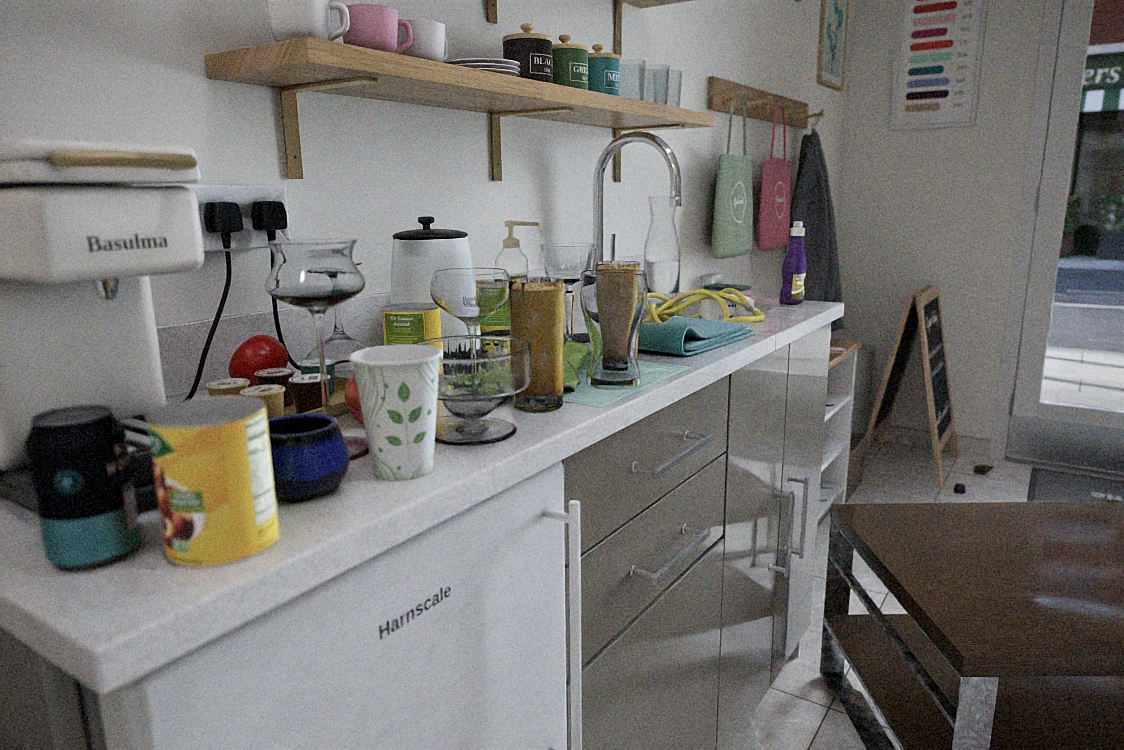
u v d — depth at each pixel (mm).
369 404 660
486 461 725
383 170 1236
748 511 1415
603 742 1030
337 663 607
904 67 3244
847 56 3320
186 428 499
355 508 620
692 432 1160
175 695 494
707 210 2299
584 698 970
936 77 3186
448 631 718
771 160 2497
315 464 622
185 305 989
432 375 669
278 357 982
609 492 964
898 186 3359
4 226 554
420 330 994
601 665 998
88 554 514
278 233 1040
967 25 3090
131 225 587
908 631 1757
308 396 861
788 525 1521
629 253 1936
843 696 1742
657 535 1099
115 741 493
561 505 858
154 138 931
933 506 1748
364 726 640
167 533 525
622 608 1034
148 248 600
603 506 956
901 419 3547
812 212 2848
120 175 574
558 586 873
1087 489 2978
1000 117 3100
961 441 3415
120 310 690
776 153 2733
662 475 1089
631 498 1017
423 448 680
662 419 1067
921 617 1326
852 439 3093
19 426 634
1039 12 2962
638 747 1128
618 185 1852
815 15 2906
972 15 3074
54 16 828
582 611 943
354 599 614
